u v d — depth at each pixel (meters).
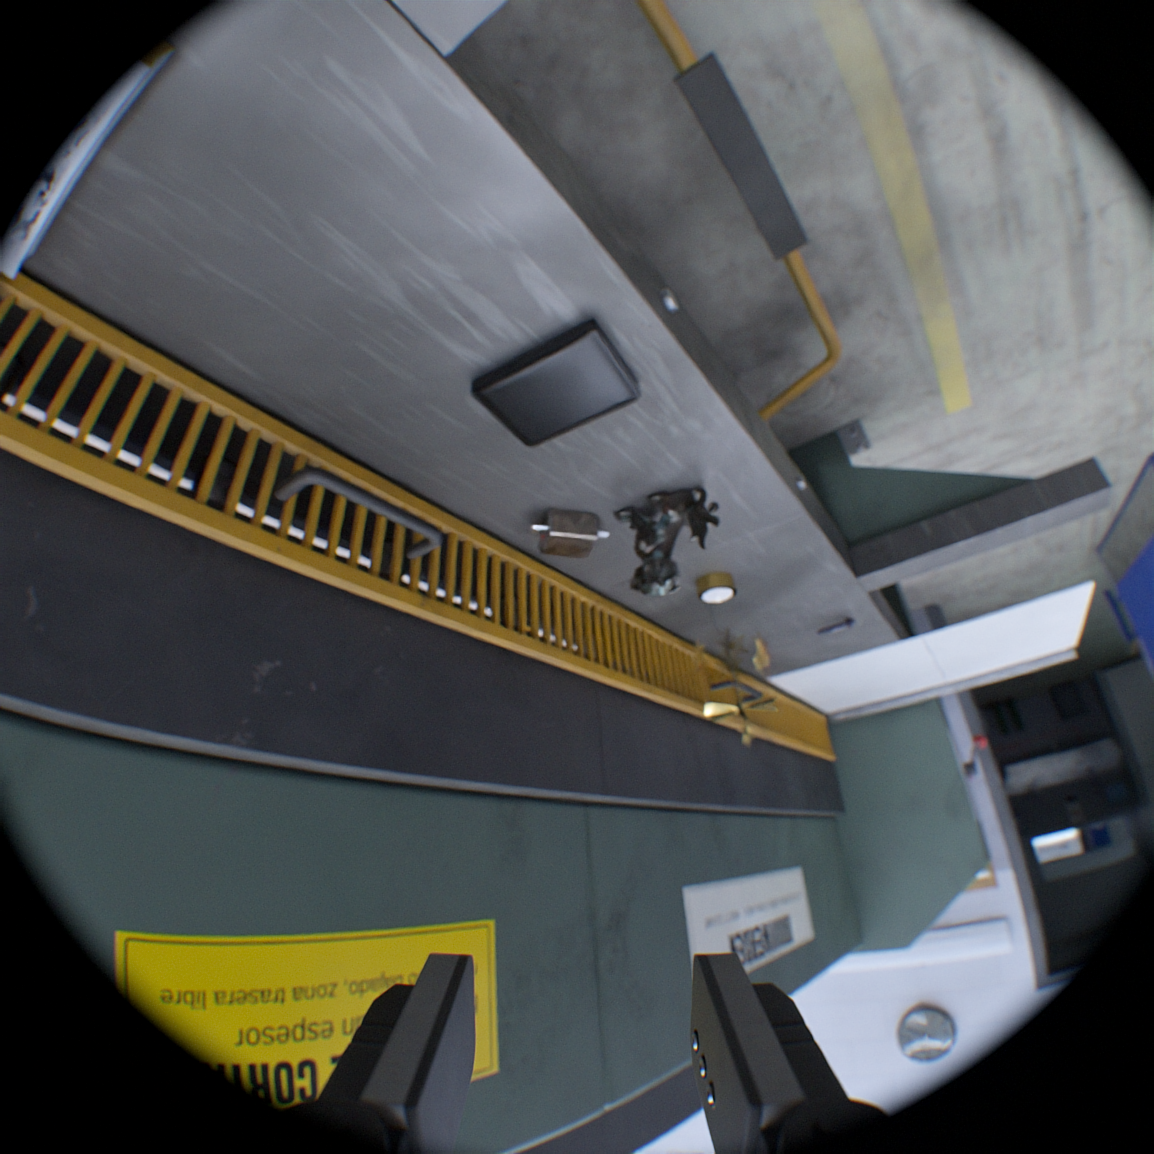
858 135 1.051
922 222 1.218
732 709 0.649
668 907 0.676
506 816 0.527
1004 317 1.461
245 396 0.415
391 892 0.404
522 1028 0.441
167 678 0.317
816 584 0.773
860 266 1.319
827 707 1.399
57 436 0.306
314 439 0.462
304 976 0.328
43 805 0.253
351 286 0.347
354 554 0.446
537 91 0.963
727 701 0.961
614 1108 0.568
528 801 0.559
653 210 1.180
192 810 0.319
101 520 0.315
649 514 0.594
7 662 0.248
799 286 1.137
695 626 0.871
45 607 0.274
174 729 0.309
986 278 1.351
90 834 0.268
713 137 0.868
